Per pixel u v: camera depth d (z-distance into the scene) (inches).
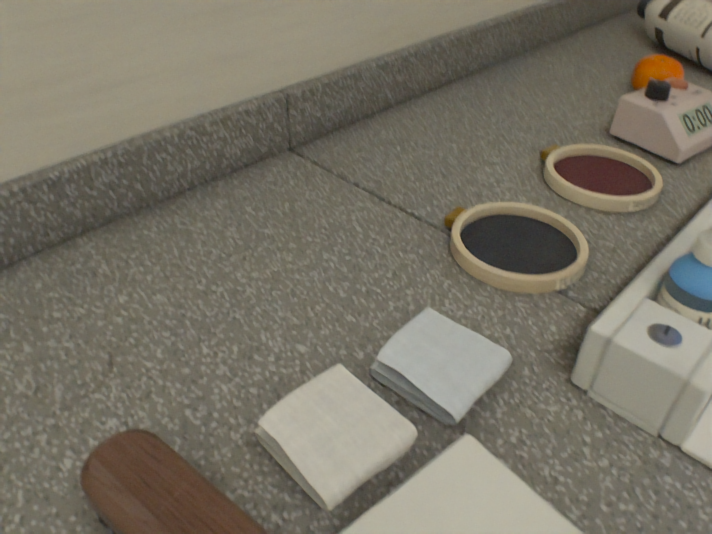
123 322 16.60
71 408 14.27
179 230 20.09
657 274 15.92
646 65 29.90
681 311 14.78
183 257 18.97
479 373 14.76
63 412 14.17
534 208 21.04
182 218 20.65
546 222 20.98
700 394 12.97
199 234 19.96
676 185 23.84
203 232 20.06
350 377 14.44
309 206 21.58
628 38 38.57
